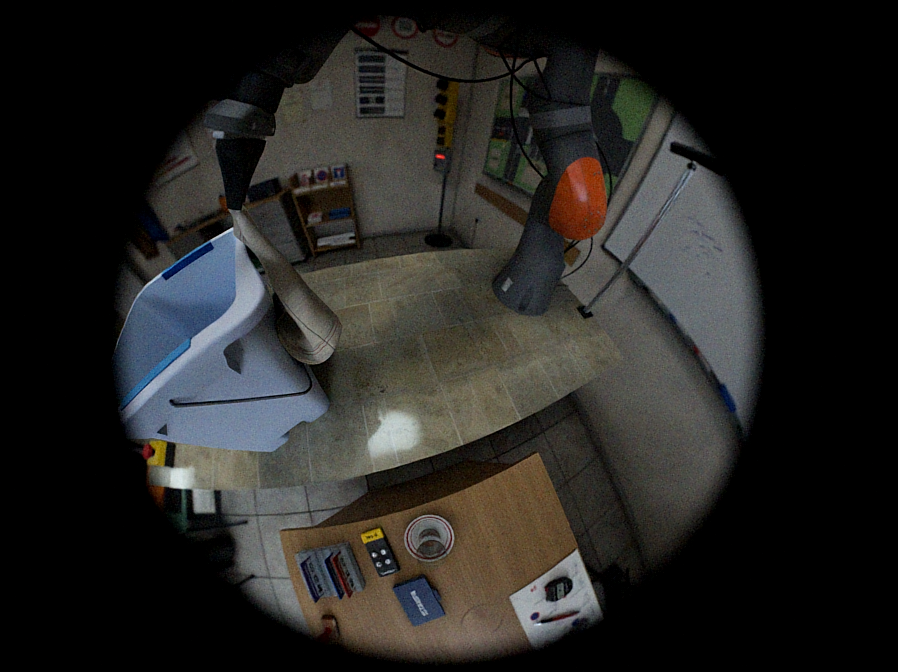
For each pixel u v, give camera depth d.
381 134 1.417
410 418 0.401
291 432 0.343
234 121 0.053
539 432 1.133
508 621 0.166
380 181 1.840
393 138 1.488
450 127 1.287
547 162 0.304
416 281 0.670
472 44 0.769
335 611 0.159
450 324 0.568
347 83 0.896
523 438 1.107
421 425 0.394
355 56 0.702
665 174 0.383
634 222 0.614
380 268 0.699
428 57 0.855
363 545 0.271
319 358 0.270
